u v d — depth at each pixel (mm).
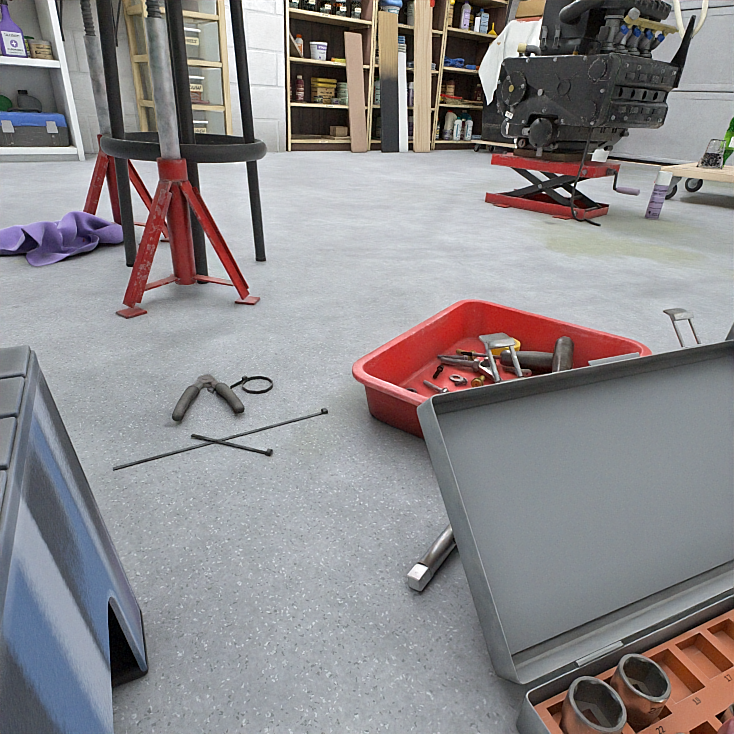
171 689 338
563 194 2464
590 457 427
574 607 374
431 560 425
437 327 777
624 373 476
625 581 395
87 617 222
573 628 368
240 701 334
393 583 422
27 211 1545
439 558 430
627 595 391
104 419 607
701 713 323
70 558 219
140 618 369
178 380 697
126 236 1093
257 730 319
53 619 176
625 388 466
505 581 365
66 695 169
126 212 1071
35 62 2342
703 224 1949
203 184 2164
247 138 1082
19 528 166
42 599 170
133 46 2795
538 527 388
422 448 589
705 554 427
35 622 158
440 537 449
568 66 1687
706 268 1373
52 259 1126
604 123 1675
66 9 2603
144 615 385
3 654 130
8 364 230
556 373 417
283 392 684
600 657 338
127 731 315
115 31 2705
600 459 429
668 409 473
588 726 291
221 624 381
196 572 421
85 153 2888
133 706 328
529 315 810
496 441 404
